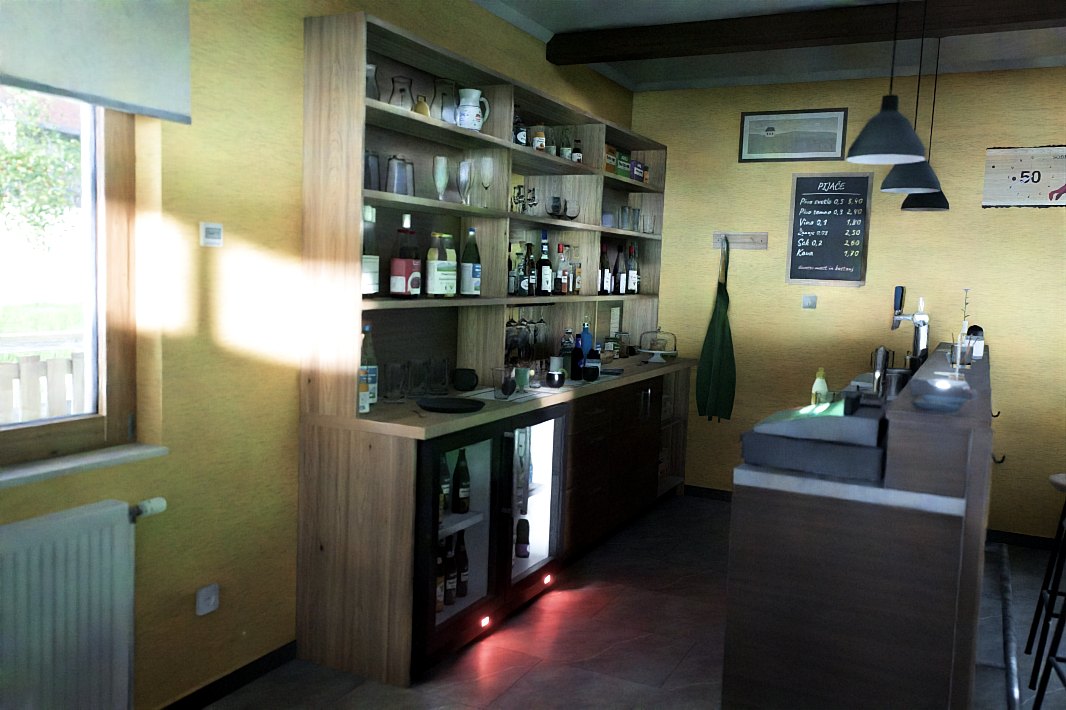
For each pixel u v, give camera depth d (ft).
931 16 12.923
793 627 8.189
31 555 7.343
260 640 10.299
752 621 8.351
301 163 10.290
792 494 8.111
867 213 17.458
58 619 7.609
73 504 8.018
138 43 8.019
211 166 9.117
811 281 17.996
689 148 18.967
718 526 17.183
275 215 9.978
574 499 13.891
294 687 10.088
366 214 10.421
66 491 7.947
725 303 18.387
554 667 10.829
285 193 10.093
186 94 8.523
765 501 8.221
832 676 8.067
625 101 19.066
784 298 18.313
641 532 16.576
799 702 8.212
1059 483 10.829
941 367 11.881
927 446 7.594
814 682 8.141
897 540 7.748
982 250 16.698
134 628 8.717
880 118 8.795
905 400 8.399
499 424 11.249
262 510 10.155
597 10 14.018
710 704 10.067
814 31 13.623
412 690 10.113
